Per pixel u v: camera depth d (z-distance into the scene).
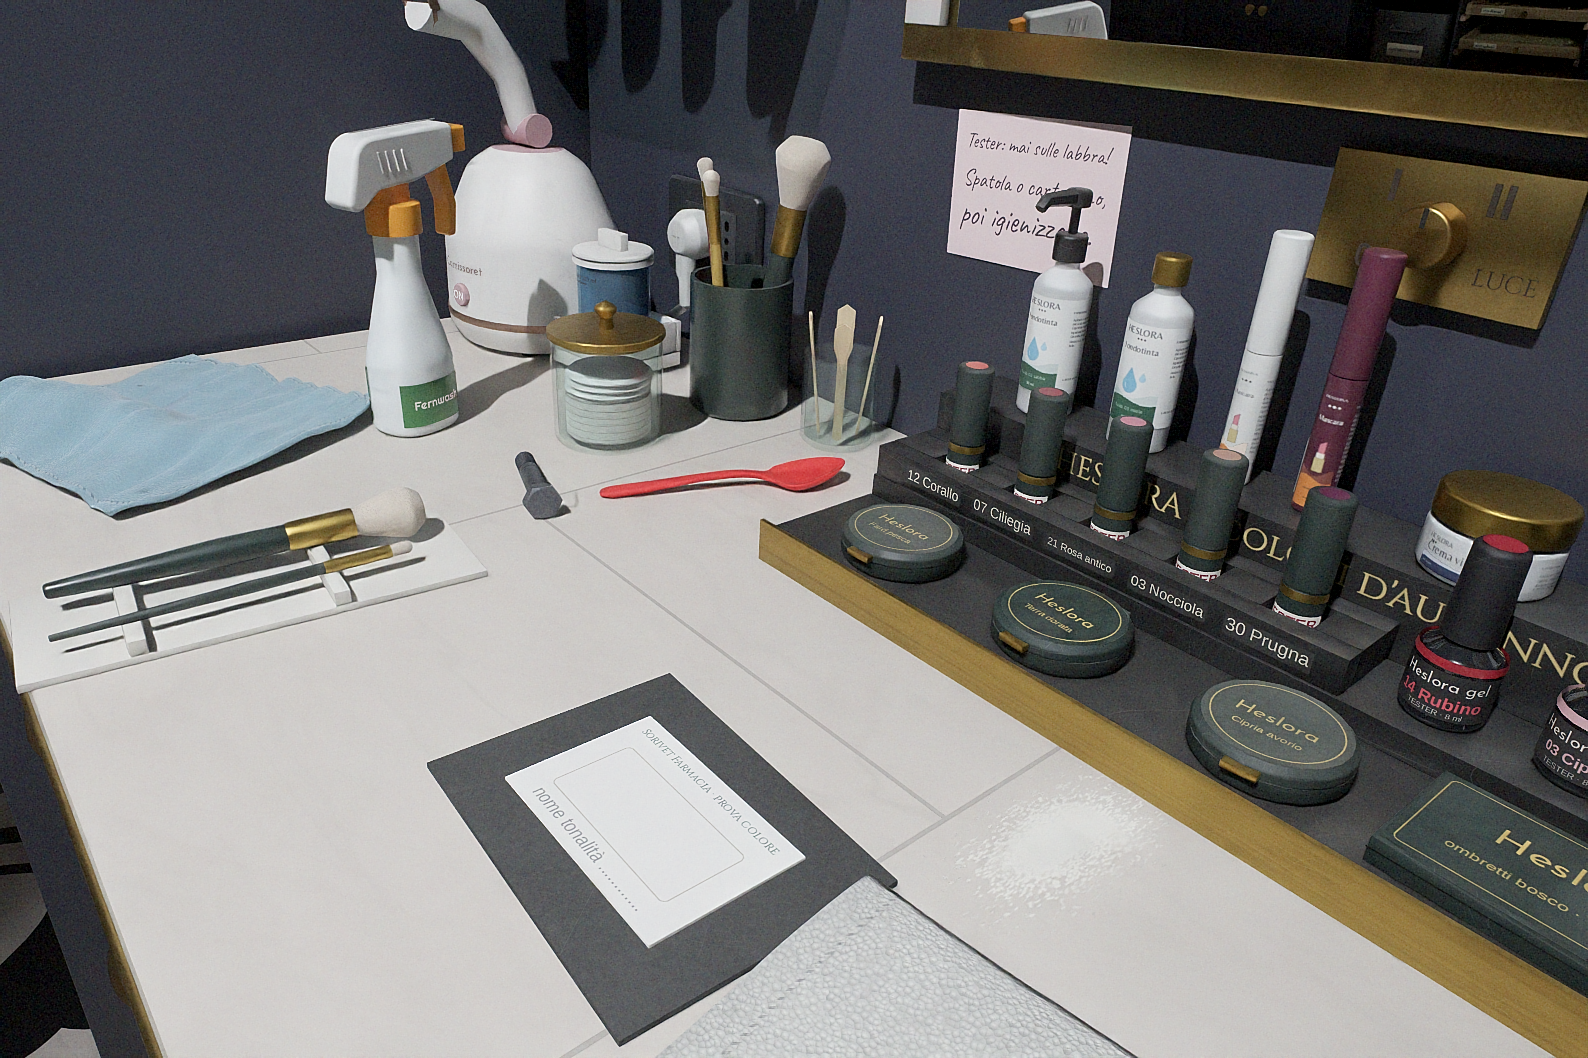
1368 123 0.478
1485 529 0.424
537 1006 0.322
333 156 0.619
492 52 0.781
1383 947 0.358
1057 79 0.590
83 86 0.730
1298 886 0.376
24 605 0.495
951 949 0.341
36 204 0.738
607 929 0.346
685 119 0.850
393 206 0.643
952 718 0.460
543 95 0.944
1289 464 0.547
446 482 0.644
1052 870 0.383
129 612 0.480
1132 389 0.540
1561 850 0.361
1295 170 0.507
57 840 0.912
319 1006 0.318
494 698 0.457
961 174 0.655
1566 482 0.456
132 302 0.798
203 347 0.841
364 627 0.500
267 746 0.422
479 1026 0.315
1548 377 0.451
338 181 0.620
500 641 0.495
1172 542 0.514
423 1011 0.319
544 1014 0.320
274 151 0.822
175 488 0.603
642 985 0.327
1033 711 0.452
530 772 0.409
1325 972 0.349
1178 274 0.517
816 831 0.390
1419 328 0.484
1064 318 0.565
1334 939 0.361
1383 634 0.448
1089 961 0.348
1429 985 0.346
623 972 0.331
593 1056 0.308
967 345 0.689
